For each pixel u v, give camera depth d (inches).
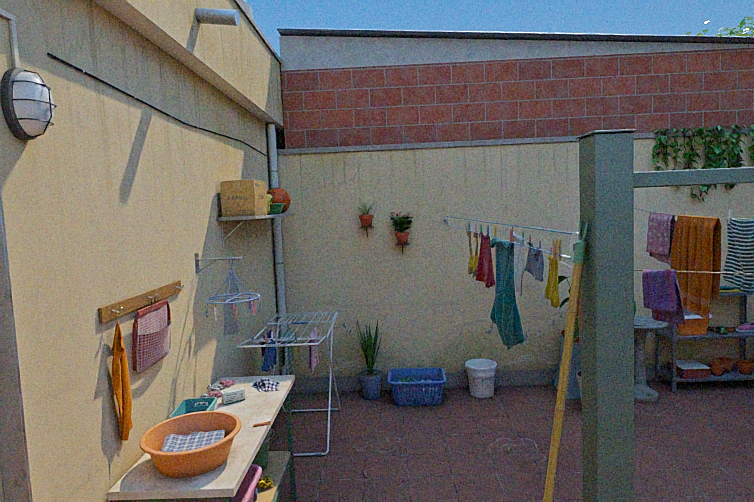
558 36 185.70
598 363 49.42
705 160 181.73
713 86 186.78
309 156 185.01
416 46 187.67
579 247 50.05
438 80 188.50
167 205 97.16
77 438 66.66
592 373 50.42
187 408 97.01
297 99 190.04
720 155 179.99
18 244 57.42
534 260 154.35
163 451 76.74
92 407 70.27
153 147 92.24
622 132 47.71
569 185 184.05
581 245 49.97
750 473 124.08
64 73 67.08
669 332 183.03
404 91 189.06
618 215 48.25
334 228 186.94
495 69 187.79
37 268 60.38
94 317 71.62
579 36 183.73
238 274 141.49
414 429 156.62
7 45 56.98
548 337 188.66
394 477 129.23
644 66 186.68
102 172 75.18
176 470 74.41
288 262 188.28
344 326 189.81
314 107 190.16
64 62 66.63
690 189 183.34
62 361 64.26
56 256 63.93
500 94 188.47
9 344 52.40
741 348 186.93
